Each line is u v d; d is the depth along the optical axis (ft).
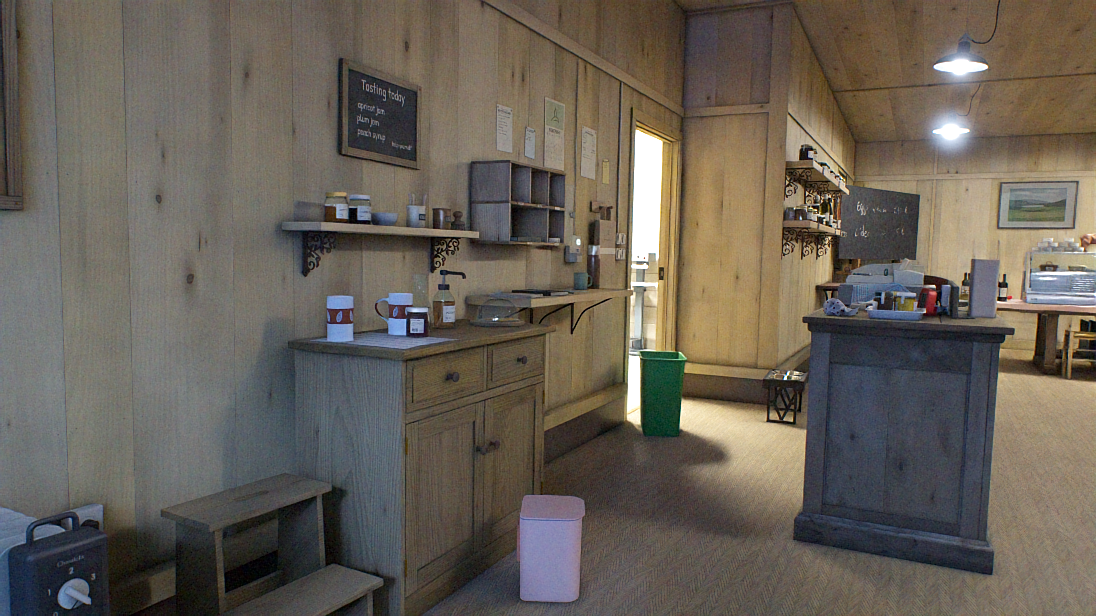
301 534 7.296
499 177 10.878
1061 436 16.677
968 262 33.728
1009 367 27.409
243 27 7.349
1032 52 21.773
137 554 6.658
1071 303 25.591
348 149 8.678
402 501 7.434
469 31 10.848
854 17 19.623
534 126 12.760
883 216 31.029
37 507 5.879
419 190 10.010
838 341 9.906
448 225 9.826
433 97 10.171
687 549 9.832
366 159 9.042
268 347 7.857
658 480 12.810
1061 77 23.838
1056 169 32.052
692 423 17.207
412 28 9.685
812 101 22.858
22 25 5.589
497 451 9.099
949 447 9.446
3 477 5.648
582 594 8.474
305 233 8.195
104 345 6.284
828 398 10.015
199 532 6.331
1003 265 33.143
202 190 7.042
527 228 12.107
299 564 7.337
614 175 16.061
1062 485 13.005
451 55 10.485
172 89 6.707
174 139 6.753
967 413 9.307
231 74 7.256
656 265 29.227
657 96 18.040
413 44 9.722
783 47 18.787
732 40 19.387
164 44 6.614
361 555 7.687
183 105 6.814
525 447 9.742
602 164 15.432
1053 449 15.501
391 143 9.384
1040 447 15.646
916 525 9.638
